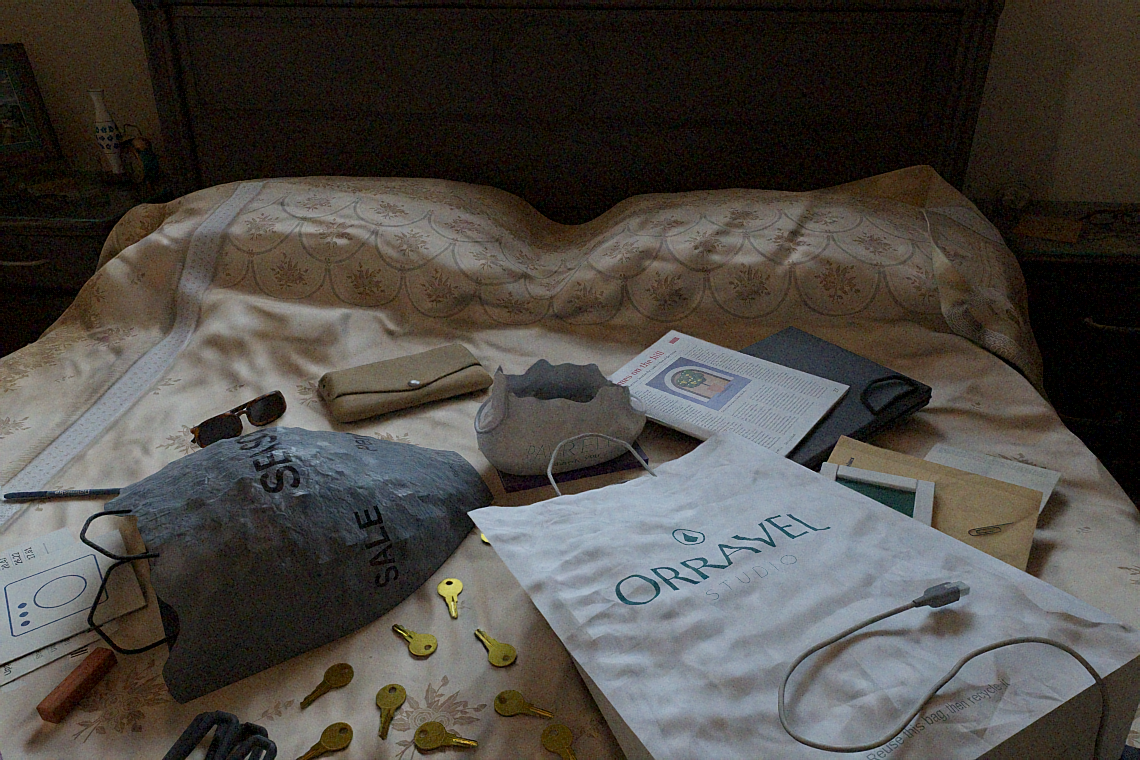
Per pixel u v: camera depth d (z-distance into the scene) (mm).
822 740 487
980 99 1580
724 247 1310
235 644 700
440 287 1353
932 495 868
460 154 1760
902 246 1297
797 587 596
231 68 1740
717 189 1727
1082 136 1766
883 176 1601
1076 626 532
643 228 1419
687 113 1669
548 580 654
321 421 1099
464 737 658
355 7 1659
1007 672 511
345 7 1661
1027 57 1701
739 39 1600
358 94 1731
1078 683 497
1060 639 525
